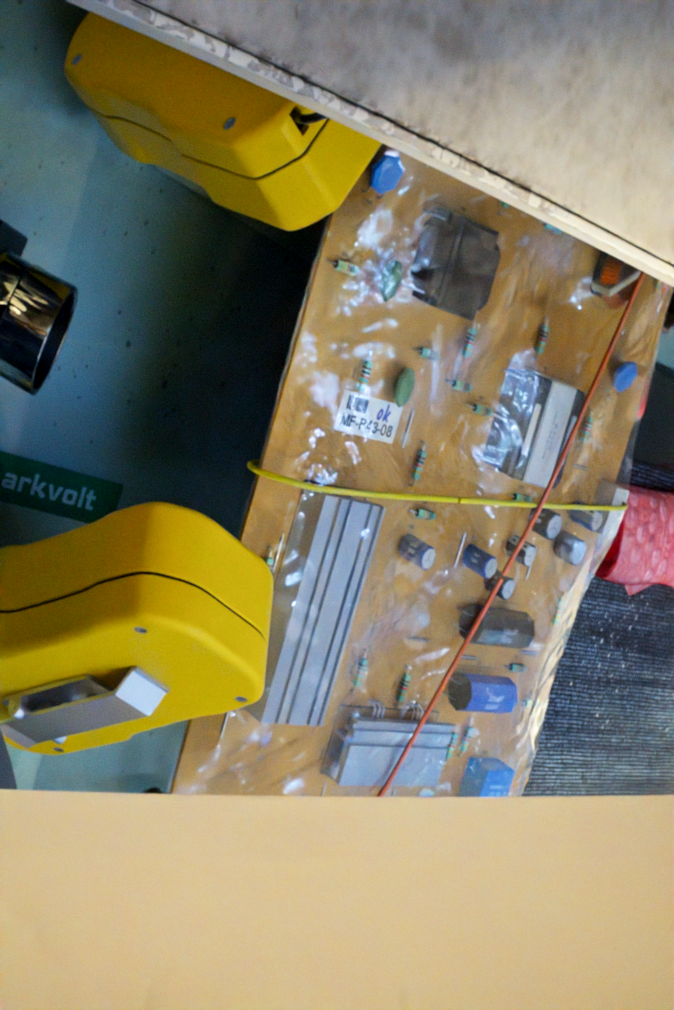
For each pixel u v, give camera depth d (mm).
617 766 836
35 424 531
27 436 530
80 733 507
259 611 464
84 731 486
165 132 430
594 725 806
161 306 552
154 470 573
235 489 604
